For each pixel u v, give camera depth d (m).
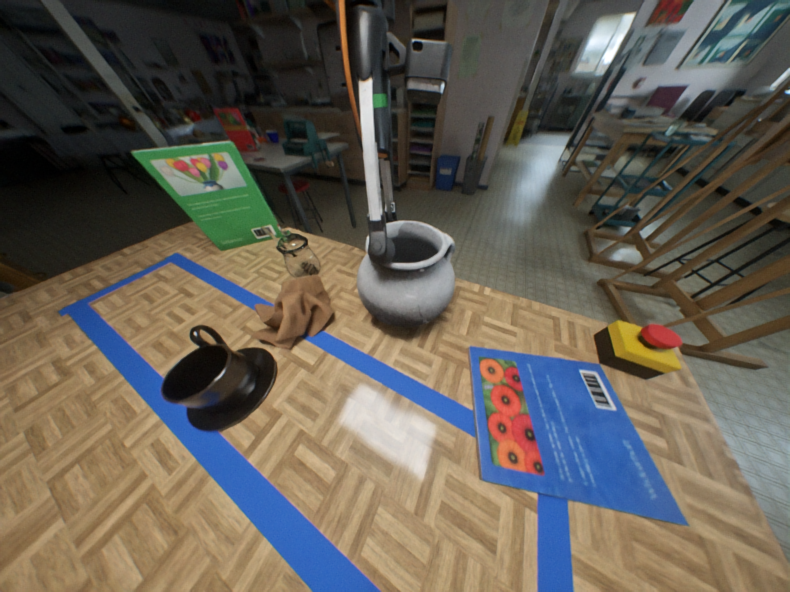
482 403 0.281
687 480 0.232
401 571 0.193
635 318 1.275
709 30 2.988
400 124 2.263
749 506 0.217
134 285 0.490
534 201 2.536
